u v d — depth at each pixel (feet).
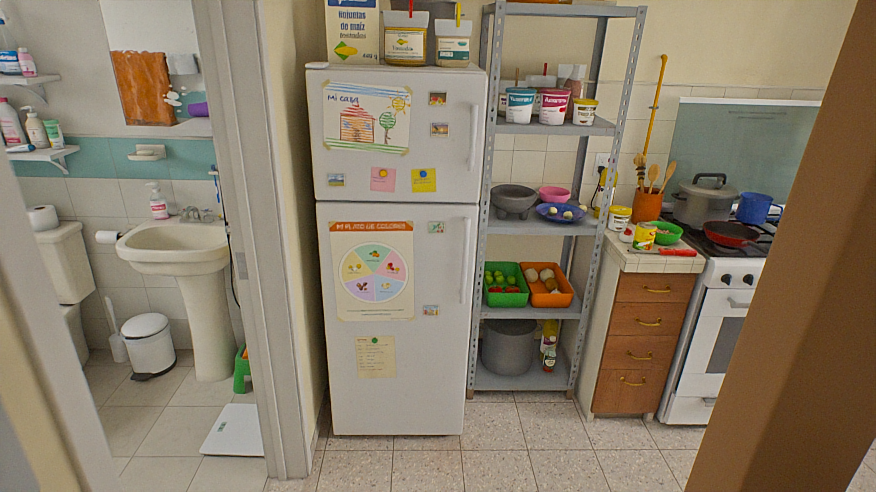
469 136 5.230
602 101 7.284
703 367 6.837
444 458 6.839
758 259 6.242
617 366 7.021
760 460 2.628
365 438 7.126
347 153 5.266
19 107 7.057
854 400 2.466
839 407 2.483
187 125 5.478
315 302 6.895
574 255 8.232
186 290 7.450
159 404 7.626
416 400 6.755
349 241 5.702
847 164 2.065
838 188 2.108
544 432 7.339
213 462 6.658
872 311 2.238
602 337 6.960
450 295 6.059
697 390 7.012
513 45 6.915
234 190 4.775
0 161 1.592
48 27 6.632
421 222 5.633
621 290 6.482
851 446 2.605
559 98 6.052
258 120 4.500
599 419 7.620
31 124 6.875
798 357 2.339
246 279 5.189
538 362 8.414
